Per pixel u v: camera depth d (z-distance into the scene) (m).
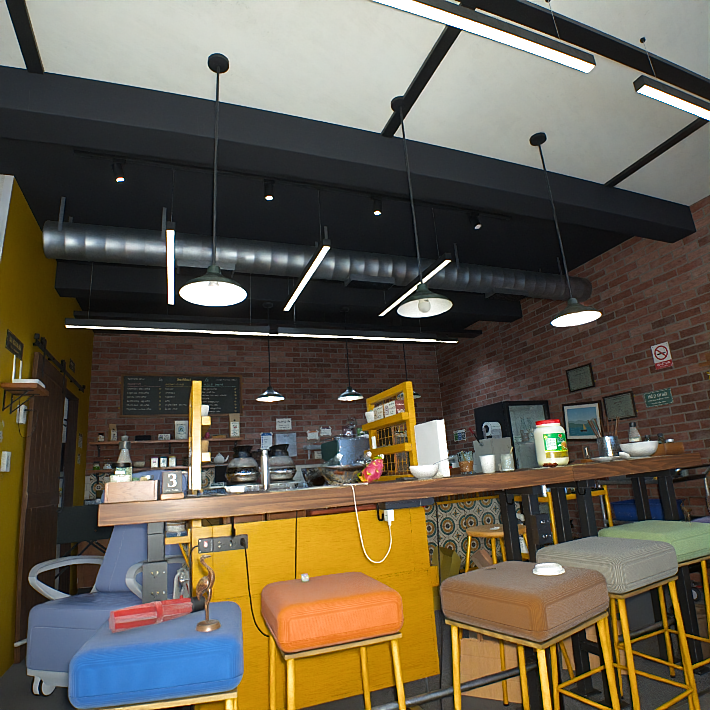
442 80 2.324
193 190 3.081
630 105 2.549
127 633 1.069
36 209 3.118
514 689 2.044
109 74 2.124
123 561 2.879
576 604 1.248
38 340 3.417
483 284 4.154
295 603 1.282
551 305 5.126
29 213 3.092
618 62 2.249
